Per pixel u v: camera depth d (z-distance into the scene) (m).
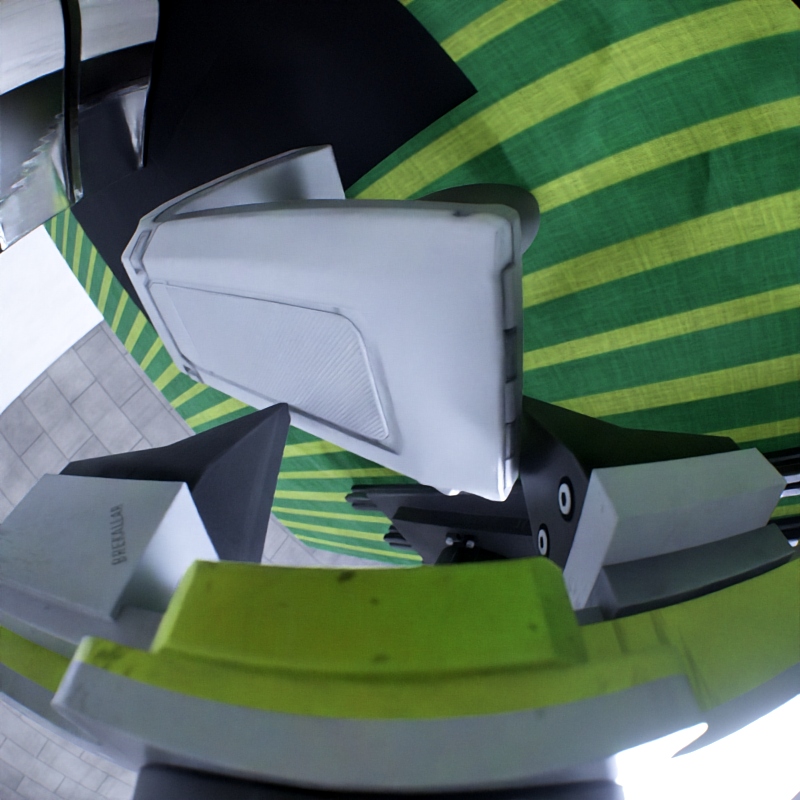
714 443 0.064
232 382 0.139
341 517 0.531
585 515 0.061
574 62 0.113
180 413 0.608
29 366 1.406
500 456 0.089
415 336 0.073
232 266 0.091
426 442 0.093
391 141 0.177
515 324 0.069
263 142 0.209
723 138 0.100
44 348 1.429
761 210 0.108
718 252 0.132
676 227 0.137
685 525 0.051
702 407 0.182
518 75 0.128
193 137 0.228
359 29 0.139
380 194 0.202
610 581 0.051
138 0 0.134
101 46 0.139
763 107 0.080
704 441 0.065
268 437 0.105
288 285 0.083
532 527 0.093
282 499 0.609
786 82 0.066
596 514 0.057
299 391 0.112
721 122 0.096
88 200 0.348
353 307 0.076
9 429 1.452
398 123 0.169
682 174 0.121
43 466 1.553
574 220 0.162
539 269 0.187
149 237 0.121
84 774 1.123
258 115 0.196
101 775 1.190
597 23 0.096
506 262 0.063
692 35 0.078
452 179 0.178
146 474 0.069
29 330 1.153
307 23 0.144
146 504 0.057
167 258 0.109
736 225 0.119
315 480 0.490
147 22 0.152
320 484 0.491
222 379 0.142
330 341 0.088
